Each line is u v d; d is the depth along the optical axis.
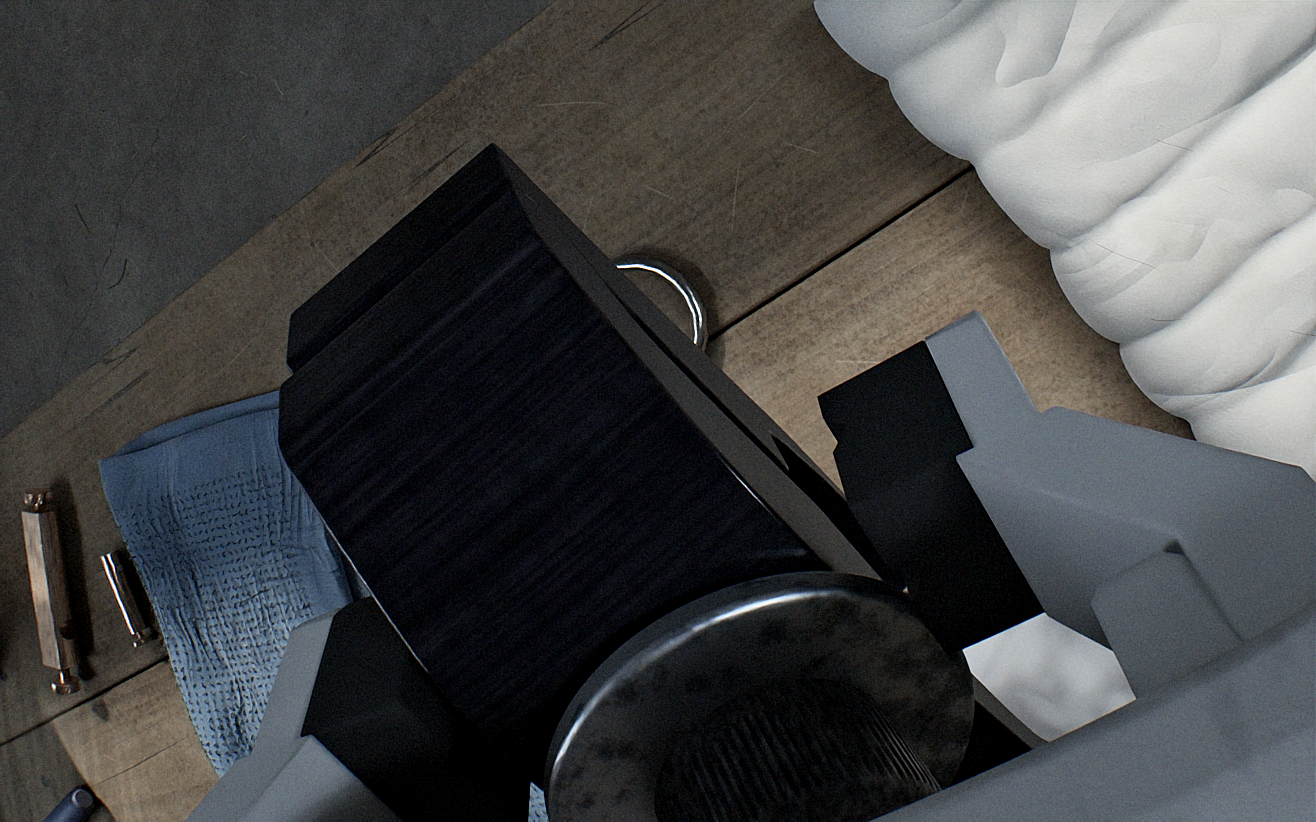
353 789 0.078
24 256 1.628
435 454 0.087
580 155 0.461
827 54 0.432
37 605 0.518
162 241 1.533
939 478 0.076
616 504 0.083
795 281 0.429
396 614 0.082
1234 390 0.343
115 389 0.532
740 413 0.123
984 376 0.081
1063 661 0.370
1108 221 0.367
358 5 1.458
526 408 0.088
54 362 1.588
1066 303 0.394
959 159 0.412
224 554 0.490
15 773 0.541
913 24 0.385
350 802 0.078
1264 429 0.337
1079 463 0.068
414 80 1.419
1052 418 0.073
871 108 0.424
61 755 0.529
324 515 0.087
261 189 1.483
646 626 0.081
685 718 0.077
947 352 0.086
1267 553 0.054
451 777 0.080
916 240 0.414
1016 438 0.073
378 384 0.091
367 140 1.434
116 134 1.581
